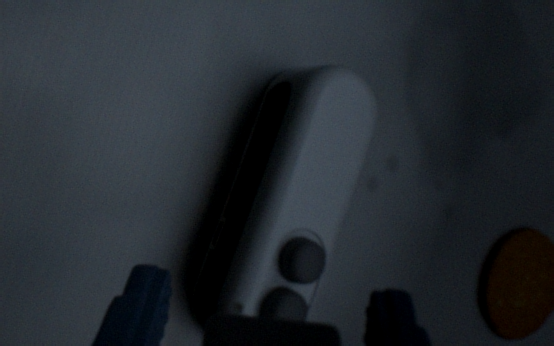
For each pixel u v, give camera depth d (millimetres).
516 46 355
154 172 293
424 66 336
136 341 201
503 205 350
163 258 293
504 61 352
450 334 339
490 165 348
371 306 227
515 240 347
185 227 297
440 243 337
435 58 338
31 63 279
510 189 352
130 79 291
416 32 335
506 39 353
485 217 346
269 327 158
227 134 303
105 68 288
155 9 295
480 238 345
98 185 286
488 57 349
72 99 283
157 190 293
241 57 306
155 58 294
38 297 278
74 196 283
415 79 334
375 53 327
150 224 292
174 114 296
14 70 277
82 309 283
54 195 280
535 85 359
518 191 354
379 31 328
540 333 359
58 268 280
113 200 288
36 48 280
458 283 341
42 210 279
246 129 306
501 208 350
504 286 345
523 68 356
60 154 281
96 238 285
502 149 351
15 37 277
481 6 348
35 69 279
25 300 276
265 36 310
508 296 345
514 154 353
